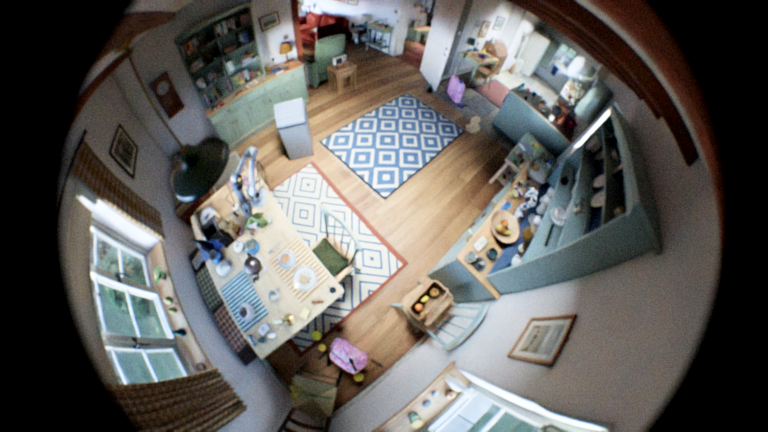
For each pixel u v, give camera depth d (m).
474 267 1.419
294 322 1.220
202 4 0.763
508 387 0.568
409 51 4.589
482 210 2.702
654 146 0.450
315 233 2.277
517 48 4.269
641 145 0.601
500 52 3.836
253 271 1.221
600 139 1.141
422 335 1.964
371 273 2.178
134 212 0.743
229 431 0.468
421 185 2.725
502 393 0.619
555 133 2.547
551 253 0.807
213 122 2.022
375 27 3.618
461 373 1.043
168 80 1.135
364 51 4.312
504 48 3.936
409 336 1.947
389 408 1.050
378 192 2.594
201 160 0.605
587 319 0.493
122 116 0.656
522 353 0.680
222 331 1.265
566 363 0.427
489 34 3.561
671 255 0.206
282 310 1.245
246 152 1.214
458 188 2.787
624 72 0.477
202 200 1.843
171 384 0.355
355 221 2.399
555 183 1.820
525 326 0.839
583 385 0.284
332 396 1.250
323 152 2.762
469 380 1.022
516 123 3.034
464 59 3.569
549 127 2.575
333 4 4.004
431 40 3.225
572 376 0.355
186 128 1.939
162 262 1.030
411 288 2.167
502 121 3.229
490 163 3.091
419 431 0.857
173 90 1.303
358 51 4.287
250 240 1.372
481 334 1.150
